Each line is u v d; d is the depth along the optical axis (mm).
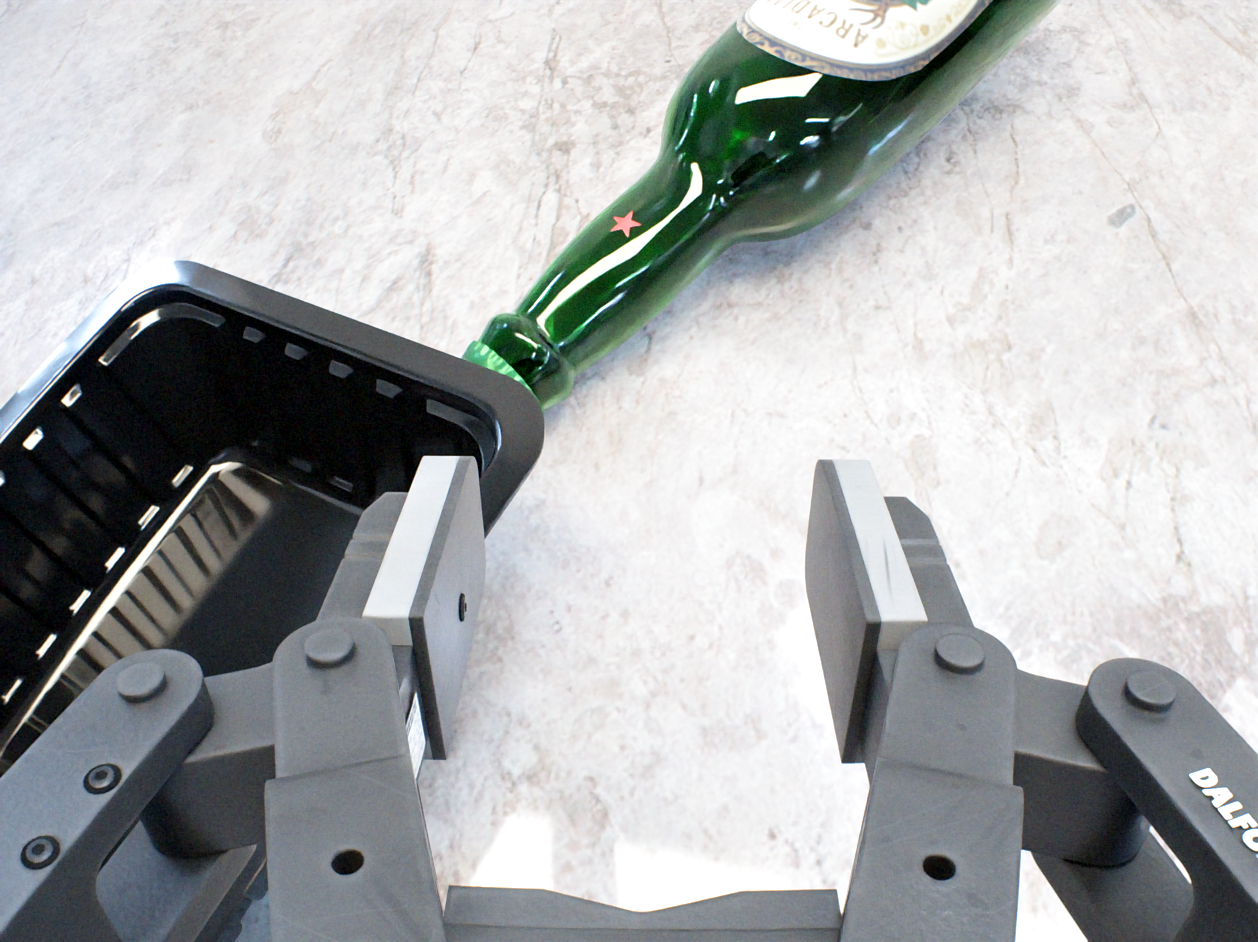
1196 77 297
